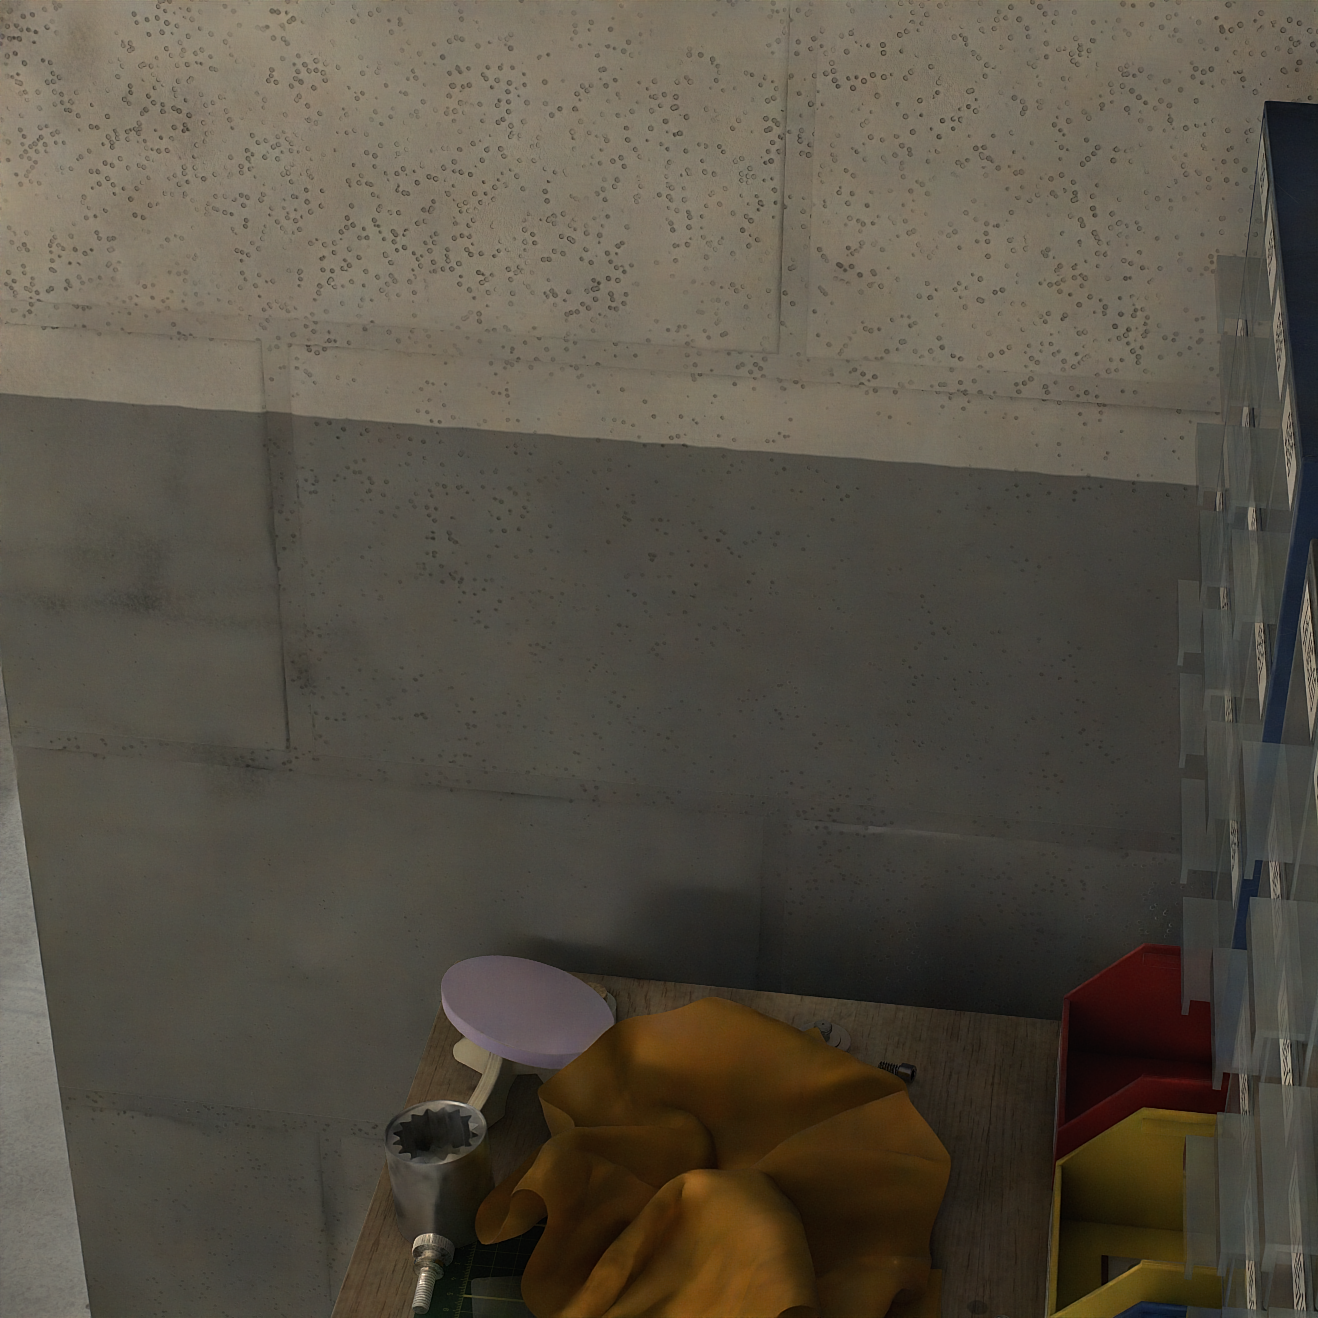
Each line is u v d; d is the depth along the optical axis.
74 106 1.287
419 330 1.322
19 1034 2.822
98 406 1.368
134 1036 1.578
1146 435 1.291
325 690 1.435
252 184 1.294
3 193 1.315
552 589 1.383
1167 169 1.223
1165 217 1.235
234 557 1.402
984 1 1.197
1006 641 1.359
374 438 1.354
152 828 1.499
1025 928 1.445
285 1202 1.628
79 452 1.383
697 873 1.459
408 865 1.485
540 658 1.405
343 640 1.418
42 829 1.511
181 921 1.529
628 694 1.408
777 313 1.288
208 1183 1.629
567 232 1.282
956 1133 1.358
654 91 1.241
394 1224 1.299
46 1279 2.522
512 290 1.302
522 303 1.304
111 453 1.381
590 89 1.245
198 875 1.511
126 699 1.457
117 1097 1.607
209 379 1.351
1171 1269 1.172
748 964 1.485
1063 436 1.297
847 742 1.403
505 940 1.501
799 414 1.312
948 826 1.422
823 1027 1.406
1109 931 1.438
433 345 1.325
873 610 1.361
